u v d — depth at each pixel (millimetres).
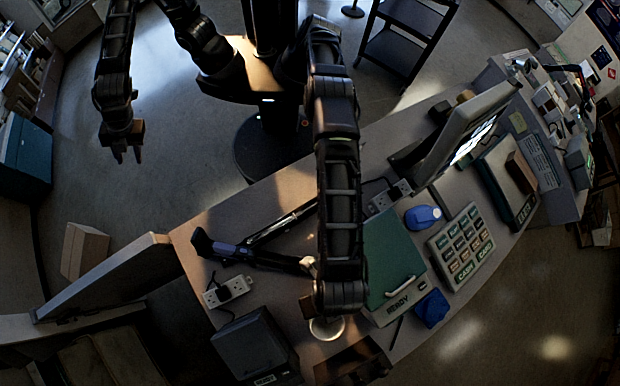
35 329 355
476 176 732
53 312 451
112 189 1545
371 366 449
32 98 1240
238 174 1628
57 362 585
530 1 2194
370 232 498
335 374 456
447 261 617
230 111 1763
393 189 643
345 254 298
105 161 1607
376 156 726
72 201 1485
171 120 1728
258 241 578
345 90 360
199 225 644
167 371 1199
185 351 1267
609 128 1187
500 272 1504
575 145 512
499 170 674
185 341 1290
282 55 636
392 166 717
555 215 658
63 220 1428
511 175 673
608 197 1388
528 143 706
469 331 1368
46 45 1374
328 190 311
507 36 2667
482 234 637
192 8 433
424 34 1269
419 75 1989
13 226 972
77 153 1614
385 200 658
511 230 683
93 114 1739
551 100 537
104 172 1579
